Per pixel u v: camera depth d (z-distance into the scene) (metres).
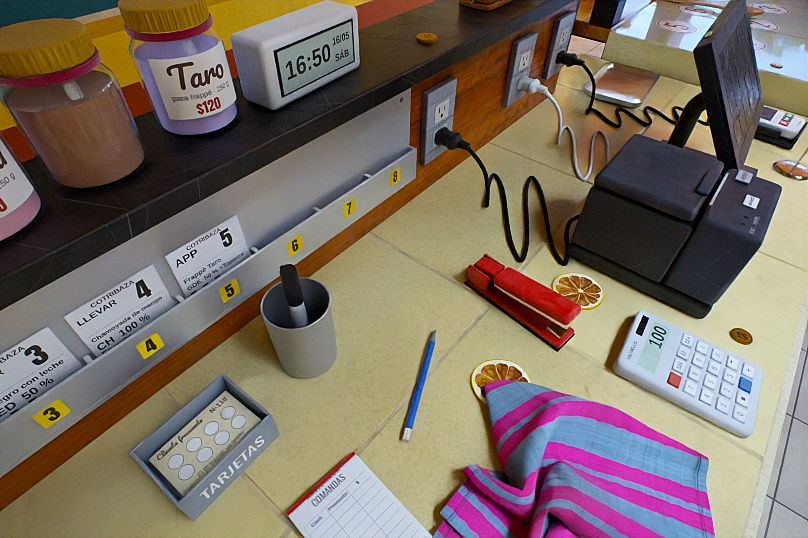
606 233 0.589
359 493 0.420
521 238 0.683
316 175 0.530
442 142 0.680
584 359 0.536
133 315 0.420
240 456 0.424
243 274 0.492
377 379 0.515
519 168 0.812
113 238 0.319
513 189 0.768
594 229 0.598
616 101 0.979
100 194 0.333
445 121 0.686
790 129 0.859
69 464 0.444
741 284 0.623
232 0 1.863
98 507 0.417
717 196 0.534
